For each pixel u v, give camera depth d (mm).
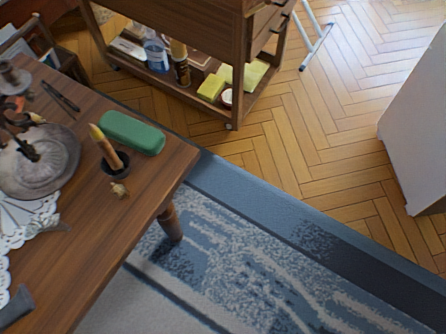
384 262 1111
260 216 1182
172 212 885
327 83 1476
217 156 1294
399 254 1130
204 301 1052
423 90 1033
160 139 736
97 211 693
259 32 934
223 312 1037
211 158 1289
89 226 678
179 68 1240
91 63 1521
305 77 1491
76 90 840
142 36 1363
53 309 604
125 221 683
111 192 712
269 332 1012
